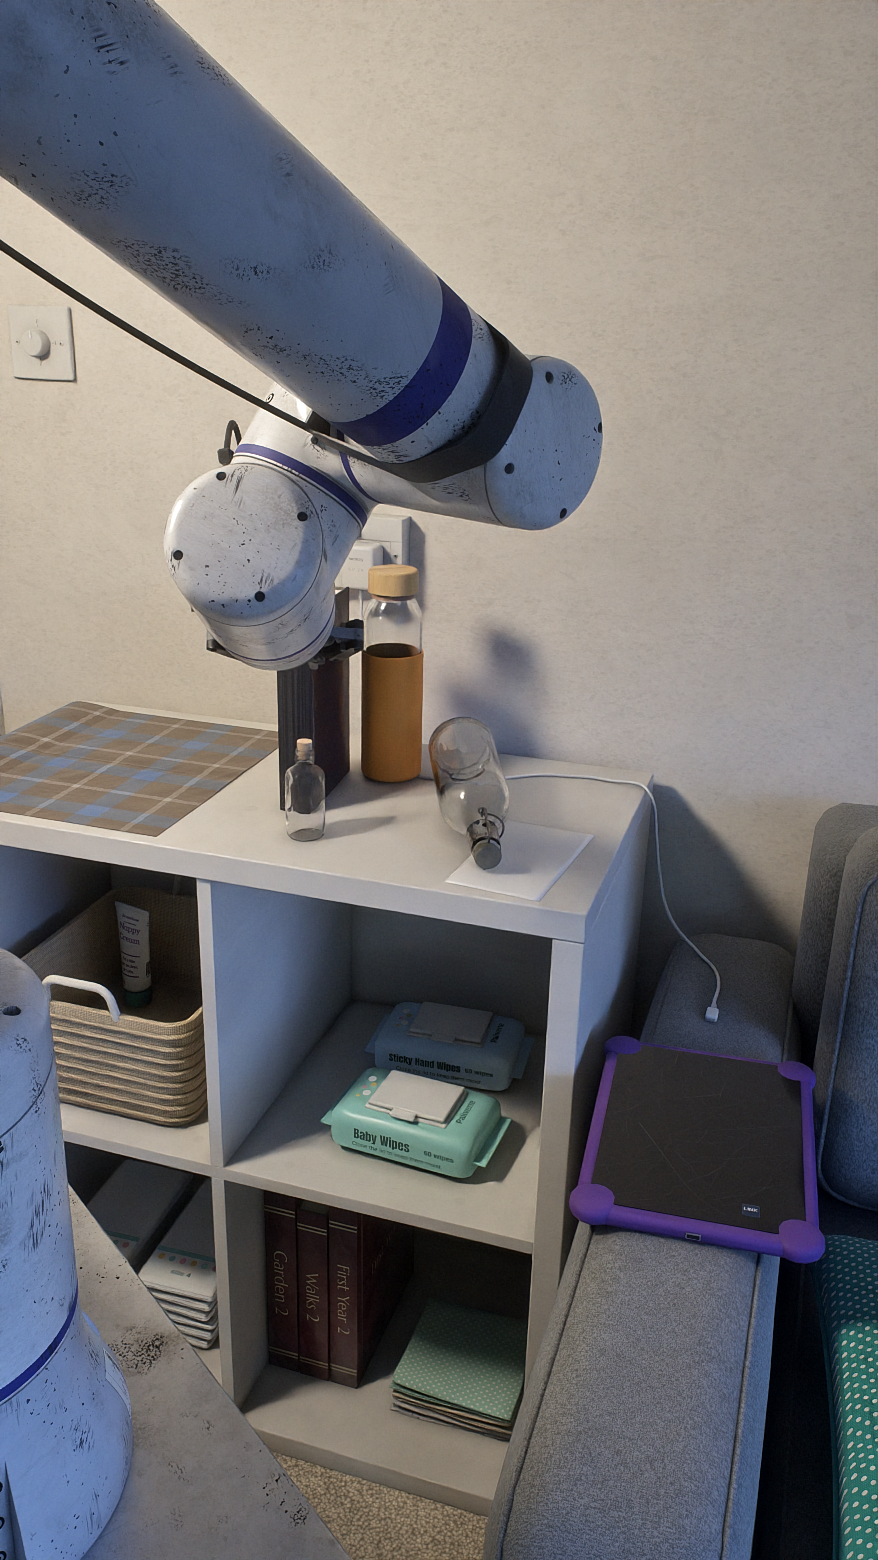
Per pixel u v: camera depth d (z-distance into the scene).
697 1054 1.200
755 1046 1.245
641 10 1.236
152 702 1.684
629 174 1.288
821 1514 0.949
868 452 1.306
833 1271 1.059
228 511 0.779
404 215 1.371
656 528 1.400
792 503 1.346
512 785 1.425
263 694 1.627
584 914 1.129
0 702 1.758
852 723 1.405
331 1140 1.423
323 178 0.599
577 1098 1.225
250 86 1.376
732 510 1.368
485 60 1.294
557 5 1.257
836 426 1.307
